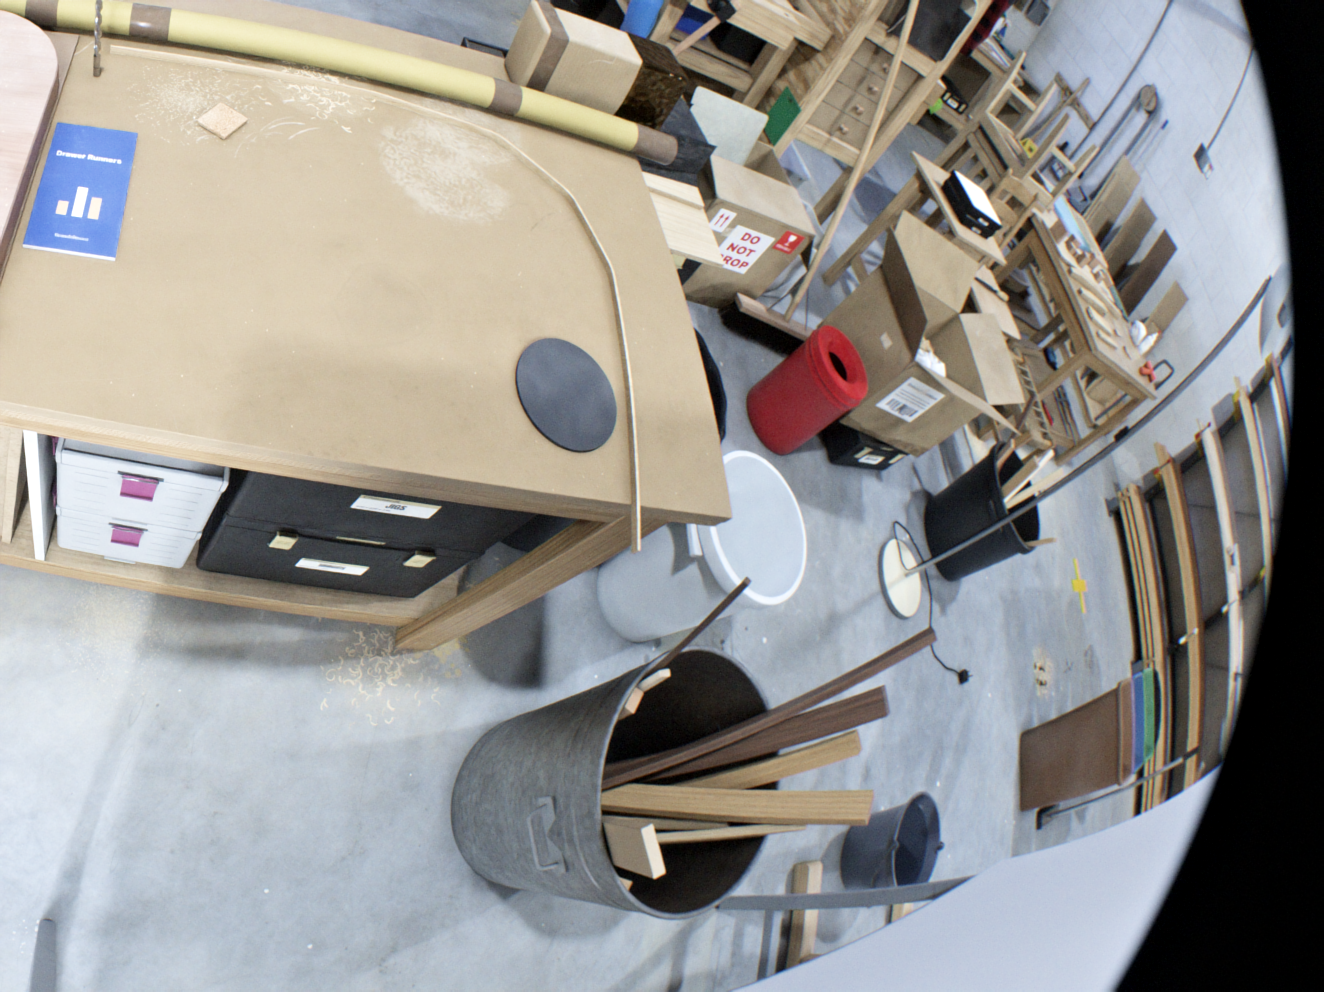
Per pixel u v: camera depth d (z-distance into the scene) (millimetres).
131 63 1054
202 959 1135
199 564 1424
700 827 827
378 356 795
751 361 1818
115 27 1064
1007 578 1244
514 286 846
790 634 1347
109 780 1342
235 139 970
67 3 1057
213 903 1198
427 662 1437
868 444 1464
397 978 1072
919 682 1165
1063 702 864
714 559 1066
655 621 1286
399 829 1250
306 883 1207
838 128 1631
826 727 674
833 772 1109
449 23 2672
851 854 932
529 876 963
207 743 1376
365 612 1396
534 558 985
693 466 707
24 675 1459
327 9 2667
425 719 1371
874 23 1266
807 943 831
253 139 970
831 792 615
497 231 894
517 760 1082
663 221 1485
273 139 971
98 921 1187
